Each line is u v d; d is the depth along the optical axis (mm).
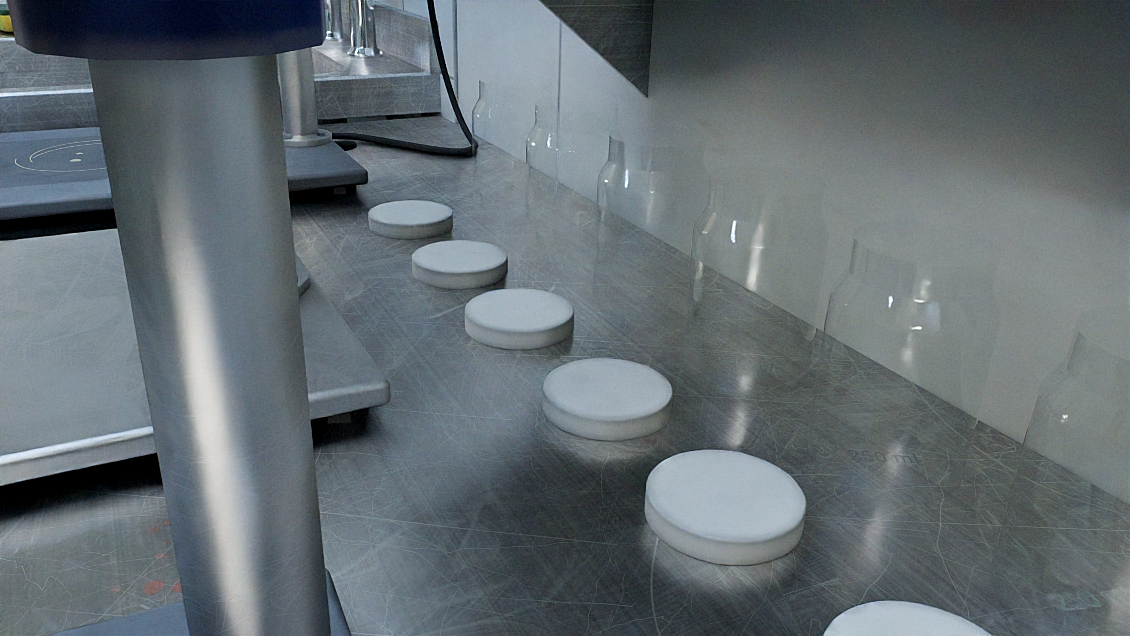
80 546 356
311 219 737
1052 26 404
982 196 451
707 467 398
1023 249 435
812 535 375
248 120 149
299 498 182
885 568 358
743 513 368
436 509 385
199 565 179
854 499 400
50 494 387
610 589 342
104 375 439
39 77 1322
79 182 737
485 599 335
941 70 461
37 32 132
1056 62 405
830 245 553
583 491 400
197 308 156
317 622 197
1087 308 411
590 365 485
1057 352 428
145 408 411
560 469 415
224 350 160
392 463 416
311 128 878
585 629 323
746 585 346
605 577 348
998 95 434
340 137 986
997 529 383
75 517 373
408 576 346
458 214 759
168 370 161
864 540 373
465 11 1015
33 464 378
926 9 463
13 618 320
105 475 401
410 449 427
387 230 698
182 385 162
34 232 690
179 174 147
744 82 601
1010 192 437
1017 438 455
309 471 185
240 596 181
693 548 359
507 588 341
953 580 352
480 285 613
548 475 410
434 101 1124
